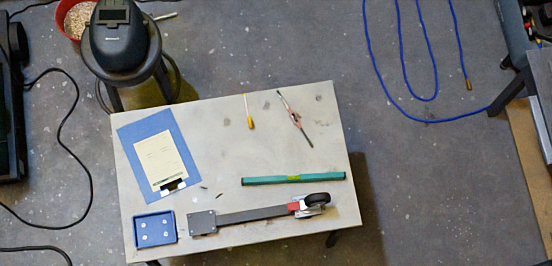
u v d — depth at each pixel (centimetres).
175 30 393.7
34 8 396.3
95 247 358.1
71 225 360.0
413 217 365.1
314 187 289.1
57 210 363.3
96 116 378.4
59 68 383.7
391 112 381.7
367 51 391.9
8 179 348.2
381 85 386.1
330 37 394.0
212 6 398.4
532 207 367.7
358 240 361.2
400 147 376.0
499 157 375.3
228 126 296.1
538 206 349.7
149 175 289.1
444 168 373.0
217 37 392.9
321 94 301.0
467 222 364.8
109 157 371.9
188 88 383.8
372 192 368.6
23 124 376.4
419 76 388.0
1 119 348.8
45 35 391.6
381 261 358.3
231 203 286.6
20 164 357.9
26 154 371.6
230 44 391.8
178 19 395.7
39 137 374.5
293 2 399.9
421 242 361.4
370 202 367.1
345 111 381.4
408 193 368.8
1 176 347.8
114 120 296.1
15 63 386.5
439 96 384.8
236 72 387.0
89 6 377.9
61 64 386.7
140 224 283.2
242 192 288.0
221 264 356.6
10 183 367.0
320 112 298.6
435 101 383.9
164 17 392.0
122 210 285.1
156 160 291.0
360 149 375.3
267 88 384.6
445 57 391.6
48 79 384.1
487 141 377.7
